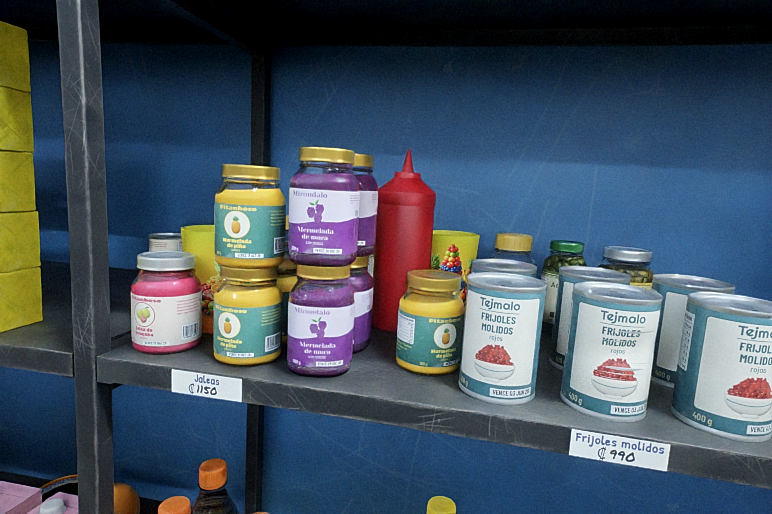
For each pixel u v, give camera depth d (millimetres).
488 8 663
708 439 410
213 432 981
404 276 632
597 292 451
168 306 510
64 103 472
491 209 808
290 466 955
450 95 796
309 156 454
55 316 630
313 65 836
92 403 515
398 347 519
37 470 1086
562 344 541
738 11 634
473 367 458
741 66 709
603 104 752
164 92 899
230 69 867
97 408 518
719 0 602
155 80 900
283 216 501
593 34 721
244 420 962
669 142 741
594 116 757
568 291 532
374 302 659
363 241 533
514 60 769
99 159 491
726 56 711
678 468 402
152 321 509
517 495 868
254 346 495
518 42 743
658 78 732
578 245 660
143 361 500
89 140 477
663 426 427
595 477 835
